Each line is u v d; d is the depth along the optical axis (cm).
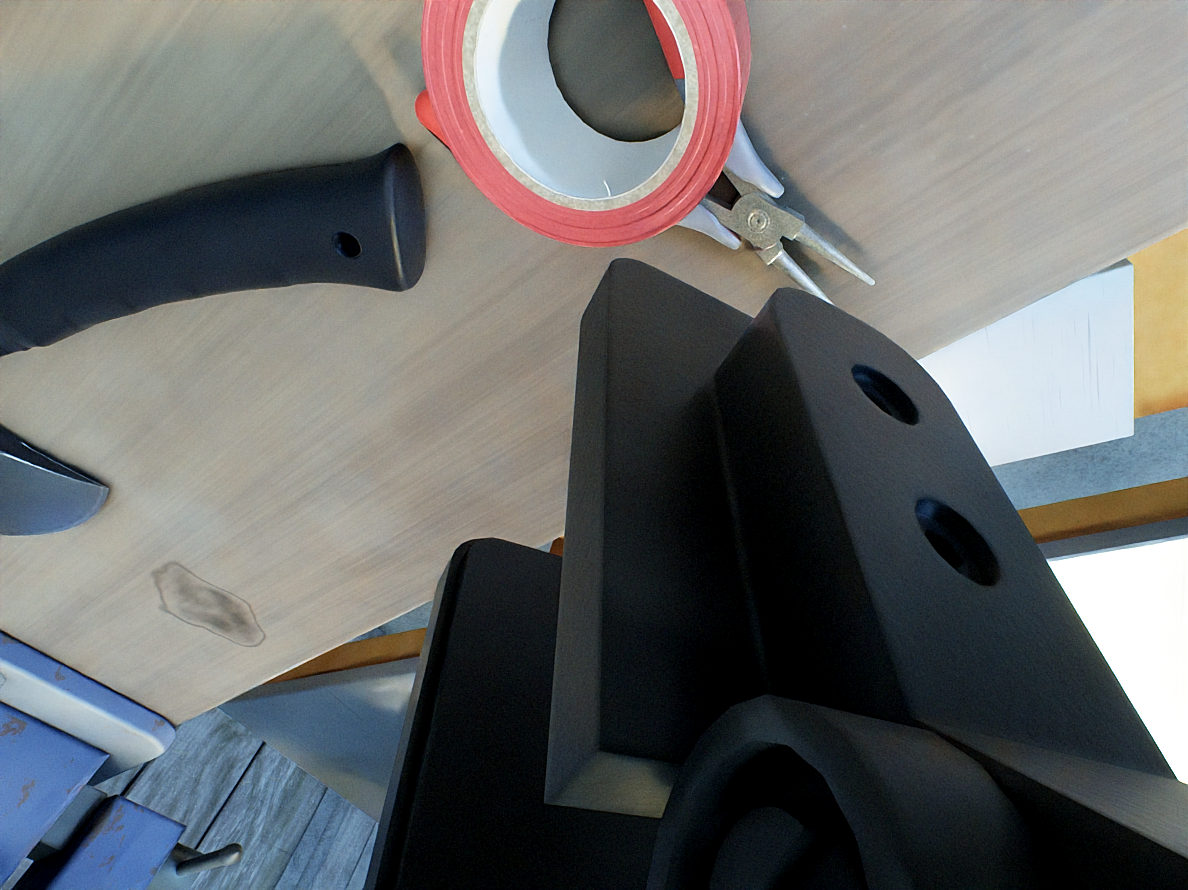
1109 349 78.7
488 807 5.4
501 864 5.1
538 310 20.9
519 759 5.8
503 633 6.5
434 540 28.1
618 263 5.0
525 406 23.2
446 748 5.5
